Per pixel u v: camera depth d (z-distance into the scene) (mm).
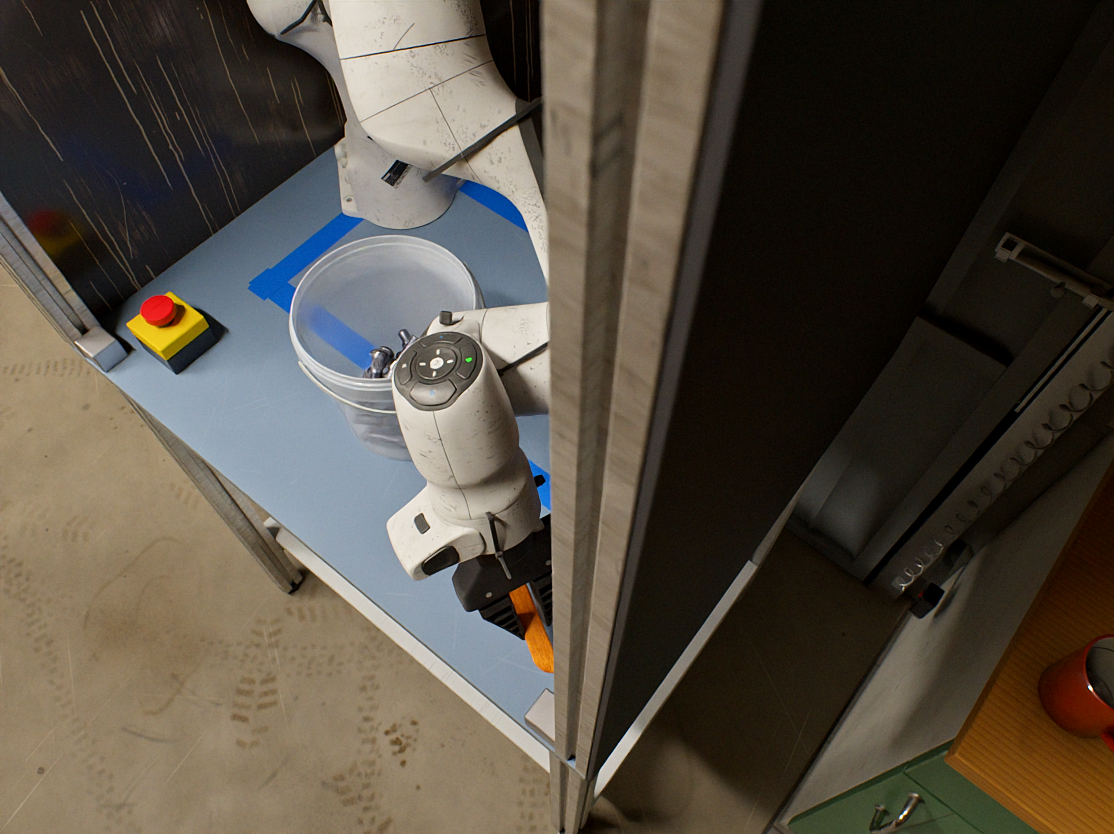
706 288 195
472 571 758
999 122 555
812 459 894
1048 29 491
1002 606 1104
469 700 1519
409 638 1578
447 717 1730
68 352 2211
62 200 991
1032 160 994
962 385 1315
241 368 1084
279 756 1690
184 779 1668
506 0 1112
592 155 185
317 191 1250
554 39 167
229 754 1692
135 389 1067
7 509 1974
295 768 1679
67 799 1648
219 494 1452
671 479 291
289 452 1020
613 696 540
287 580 1835
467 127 612
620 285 227
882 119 252
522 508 696
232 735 1711
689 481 324
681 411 245
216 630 1824
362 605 1612
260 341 1106
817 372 480
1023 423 1254
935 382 1349
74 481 2013
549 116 184
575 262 217
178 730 1716
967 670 1050
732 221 183
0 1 826
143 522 1957
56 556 1913
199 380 1074
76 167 983
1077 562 955
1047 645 905
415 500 730
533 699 868
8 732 1713
